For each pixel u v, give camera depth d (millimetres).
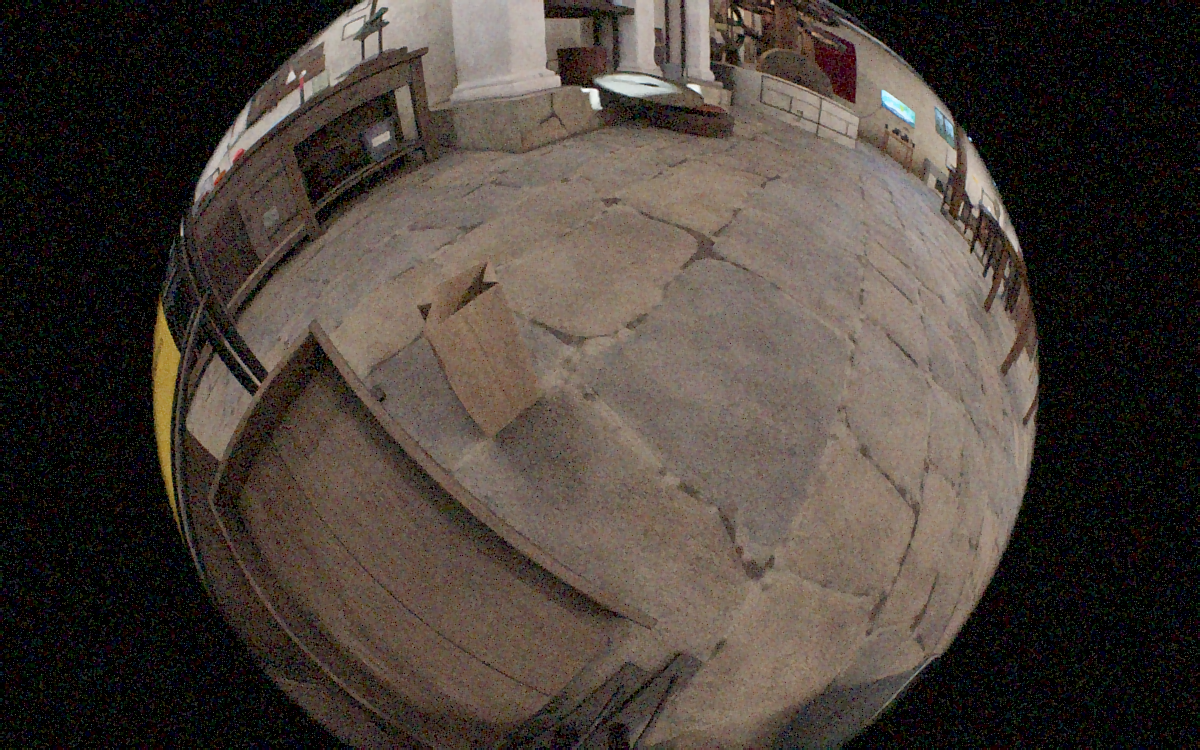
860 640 297
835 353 656
